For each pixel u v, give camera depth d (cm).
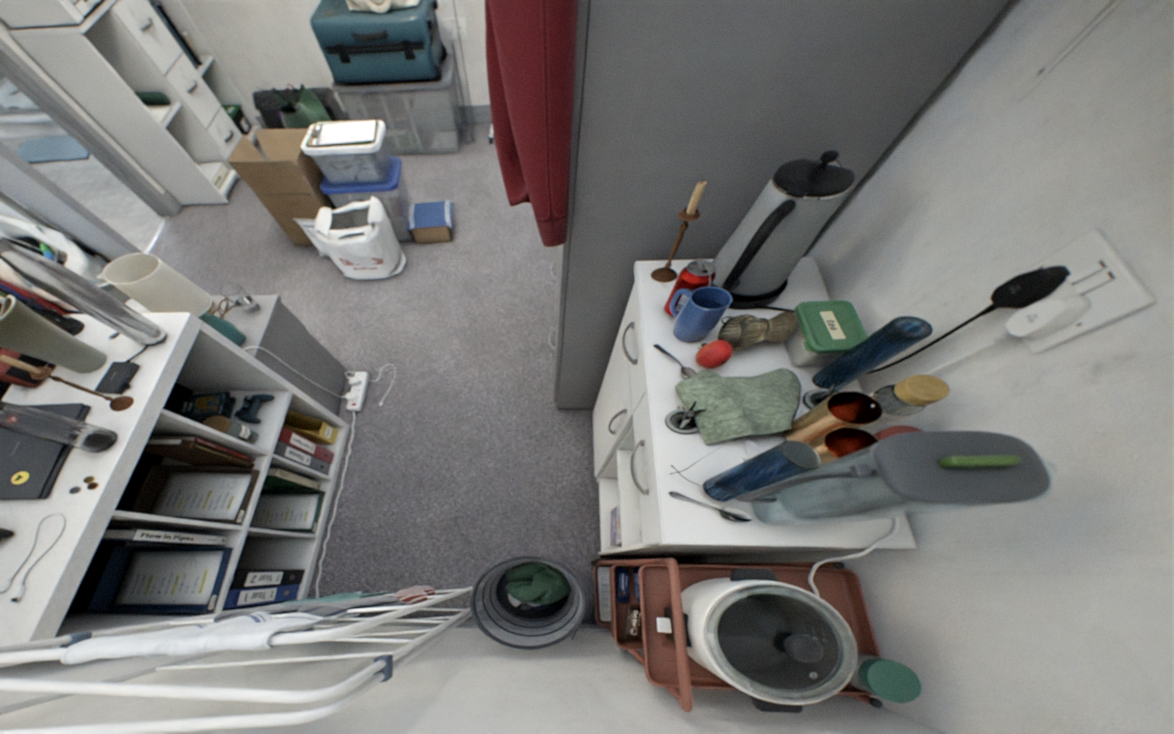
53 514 71.4
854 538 54.1
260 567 139.3
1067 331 38.9
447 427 162.0
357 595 94.4
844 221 70.0
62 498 73.0
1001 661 44.6
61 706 52.8
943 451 32.8
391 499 150.7
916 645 54.8
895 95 52.7
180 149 199.0
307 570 138.0
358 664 77.2
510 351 175.8
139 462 113.6
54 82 171.8
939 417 52.3
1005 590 44.4
